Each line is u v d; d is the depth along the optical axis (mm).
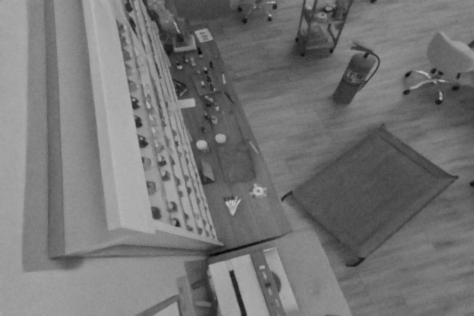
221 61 1868
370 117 2671
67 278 349
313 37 2903
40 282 307
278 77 2931
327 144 2551
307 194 2171
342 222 2064
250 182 1467
